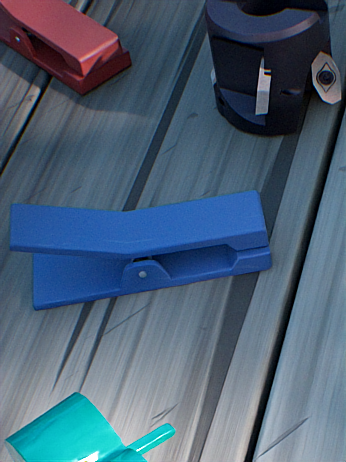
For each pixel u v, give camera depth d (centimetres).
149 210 36.5
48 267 37.2
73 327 35.8
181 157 40.5
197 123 41.6
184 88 43.0
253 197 36.3
